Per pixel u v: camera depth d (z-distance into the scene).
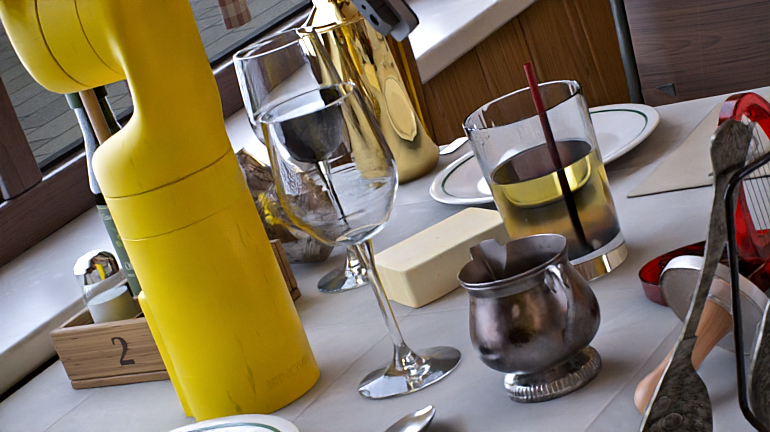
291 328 1.373
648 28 2.132
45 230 1.960
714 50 2.104
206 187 1.326
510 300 1.196
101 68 1.306
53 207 1.972
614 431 1.140
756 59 2.082
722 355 1.188
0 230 1.913
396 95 1.768
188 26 1.332
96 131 1.526
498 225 1.483
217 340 1.346
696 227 1.418
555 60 2.449
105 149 1.331
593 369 1.222
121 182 1.322
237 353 1.349
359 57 1.751
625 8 2.138
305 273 1.646
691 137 1.620
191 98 1.319
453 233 1.499
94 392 1.543
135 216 1.329
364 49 1.749
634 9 2.134
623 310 1.315
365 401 1.323
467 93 2.287
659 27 2.127
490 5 2.288
